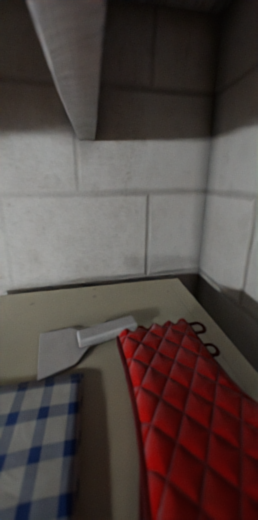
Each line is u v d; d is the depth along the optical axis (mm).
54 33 126
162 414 173
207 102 508
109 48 443
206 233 571
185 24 459
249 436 158
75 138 473
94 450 200
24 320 383
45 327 365
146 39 452
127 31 442
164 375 206
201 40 473
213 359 228
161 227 566
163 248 583
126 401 244
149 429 165
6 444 199
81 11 110
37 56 423
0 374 278
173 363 220
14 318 389
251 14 386
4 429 211
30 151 463
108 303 434
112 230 542
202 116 514
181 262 605
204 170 549
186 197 558
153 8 441
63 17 115
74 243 532
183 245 592
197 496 128
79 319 385
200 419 169
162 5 441
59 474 178
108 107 470
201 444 153
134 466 189
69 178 492
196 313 400
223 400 183
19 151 459
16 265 518
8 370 284
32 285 538
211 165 534
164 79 478
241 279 440
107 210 527
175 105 496
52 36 129
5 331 356
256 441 155
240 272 442
